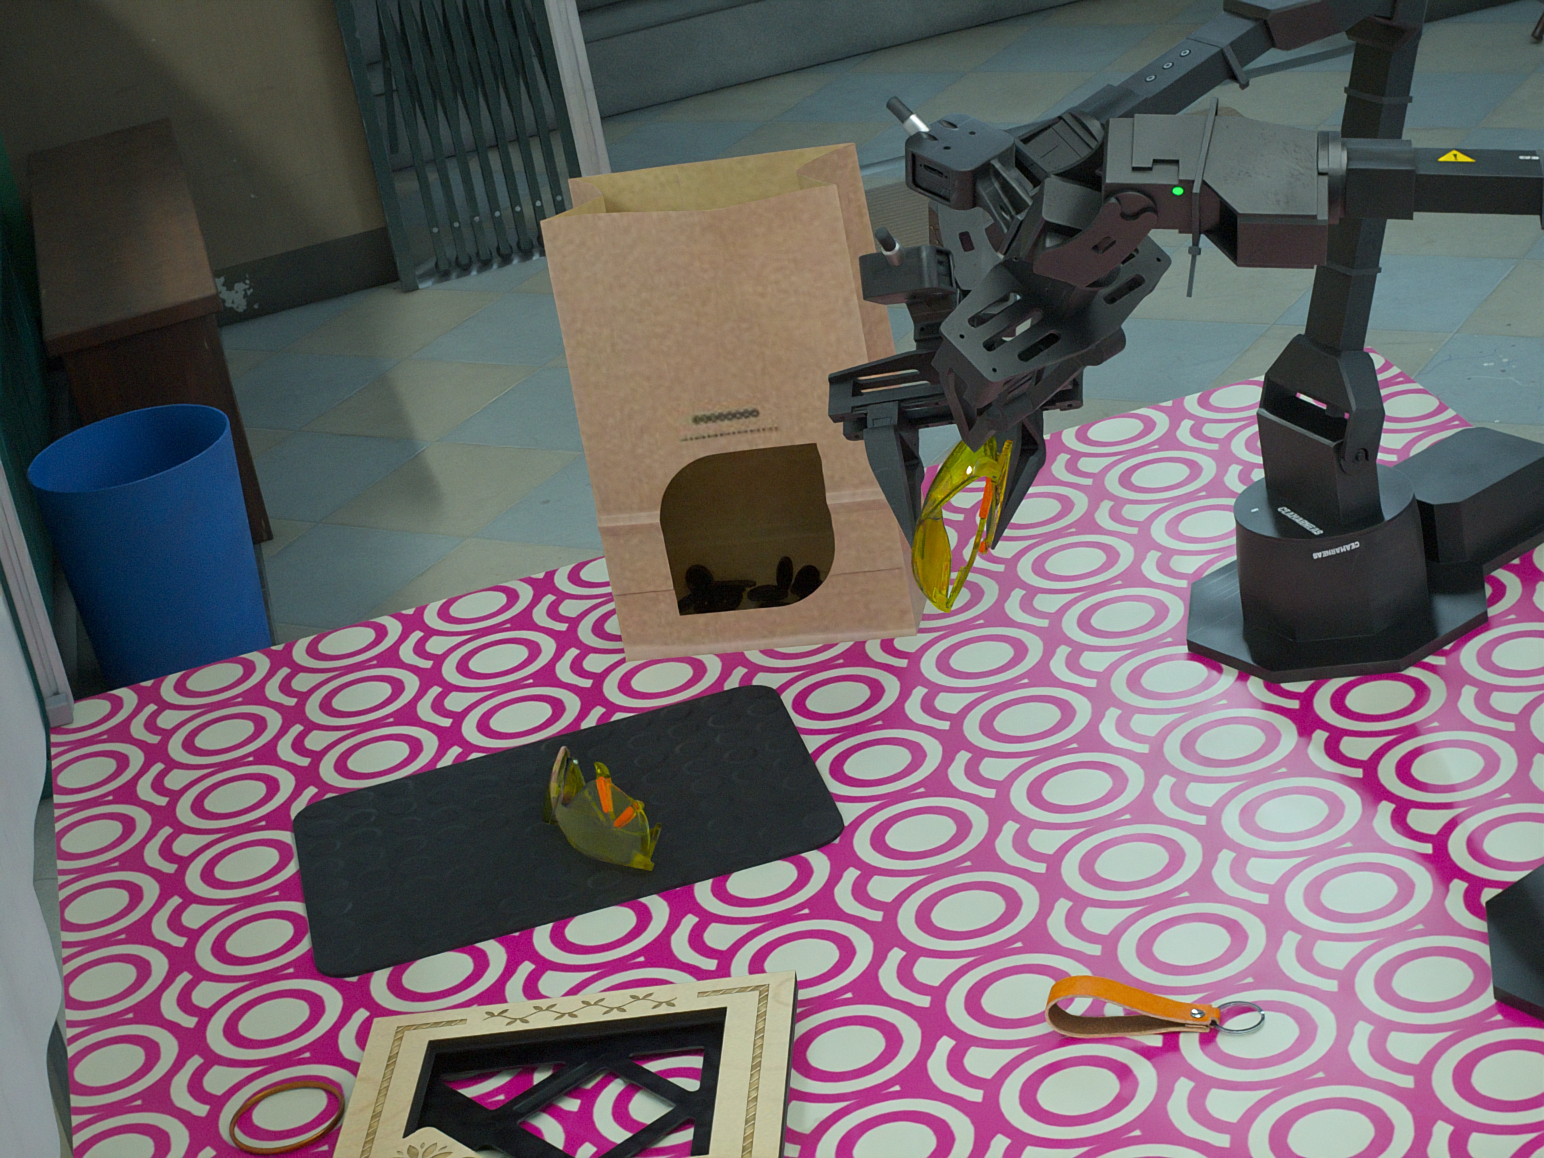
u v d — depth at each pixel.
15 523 2.317
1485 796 1.878
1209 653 2.104
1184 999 1.746
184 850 2.140
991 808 1.982
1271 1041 1.692
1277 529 2.075
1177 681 2.088
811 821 2.004
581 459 4.944
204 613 4.310
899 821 1.990
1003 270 1.641
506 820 2.084
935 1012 1.783
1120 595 2.220
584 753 2.150
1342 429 2.056
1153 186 1.534
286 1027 1.903
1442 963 1.727
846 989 1.823
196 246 4.855
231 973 1.975
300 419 5.358
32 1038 1.874
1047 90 6.261
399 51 5.728
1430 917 1.771
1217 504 2.326
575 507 4.772
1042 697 2.104
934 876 1.920
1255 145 1.537
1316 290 2.071
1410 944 1.750
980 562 2.314
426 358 5.515
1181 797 1.949
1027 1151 1.645
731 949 1.888
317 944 1.981
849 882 1.933
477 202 5.851
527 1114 1.754
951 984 1.806
